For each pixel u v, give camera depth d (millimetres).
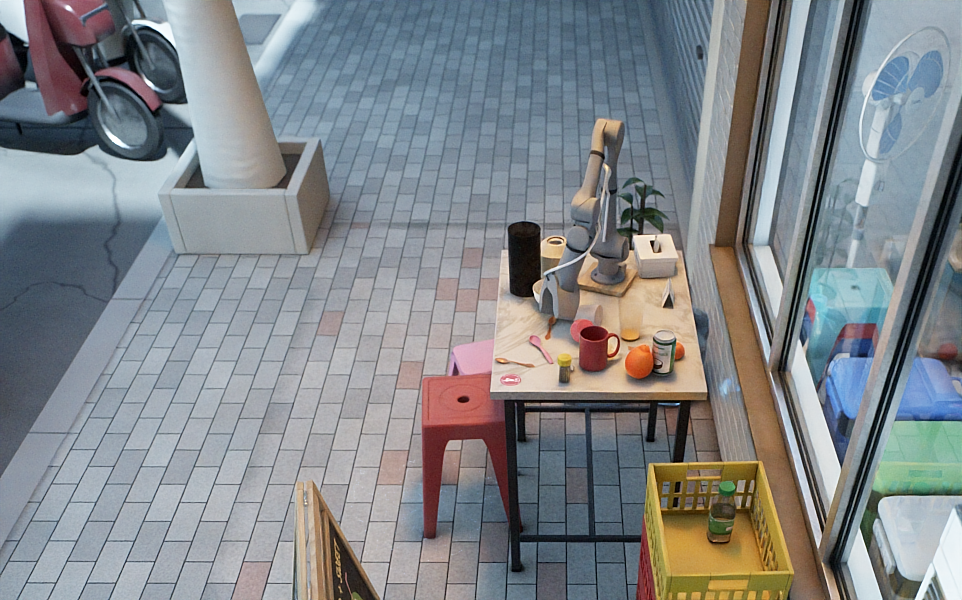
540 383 2593
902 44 3085
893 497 2589
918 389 2920
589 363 2612
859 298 3237
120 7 5520
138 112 5138
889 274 4077
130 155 5317
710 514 2606
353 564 2425
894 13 3347
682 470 2621
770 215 3613
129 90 5047
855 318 3224
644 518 2736
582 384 2590
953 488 2630
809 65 3291
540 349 2707
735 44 3281
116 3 5564
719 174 3595
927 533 2479
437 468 3051
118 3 5506
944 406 2870
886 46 3425
